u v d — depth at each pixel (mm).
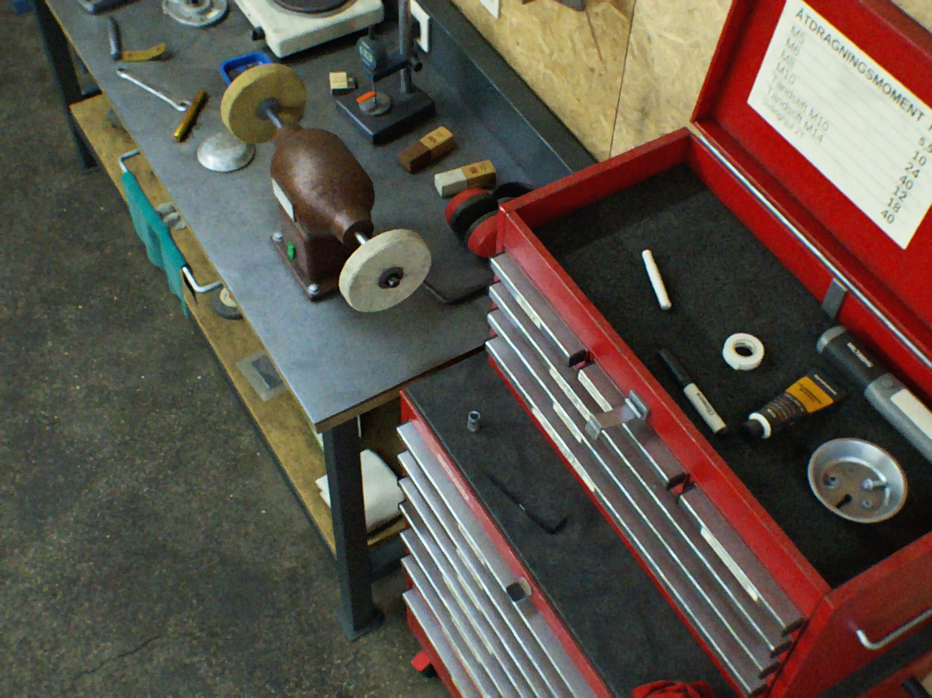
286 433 2687
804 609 1352
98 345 3109
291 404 2733
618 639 1642
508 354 1796
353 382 1990
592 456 1633
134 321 3158
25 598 2698
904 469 1466
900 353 1518
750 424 1458
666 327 1583
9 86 3667
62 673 2600
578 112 2155
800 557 1331
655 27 1847
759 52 1614
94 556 2761
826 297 1592
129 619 2675
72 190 3424
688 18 1767
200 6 2512
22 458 2907
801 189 1627
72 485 2868
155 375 3059
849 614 1356
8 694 2571
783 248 1639
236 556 2771
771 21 1578
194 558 2765
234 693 2584
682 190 1730
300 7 2436
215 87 2399
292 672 2614
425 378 1887
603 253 1655
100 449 2928
